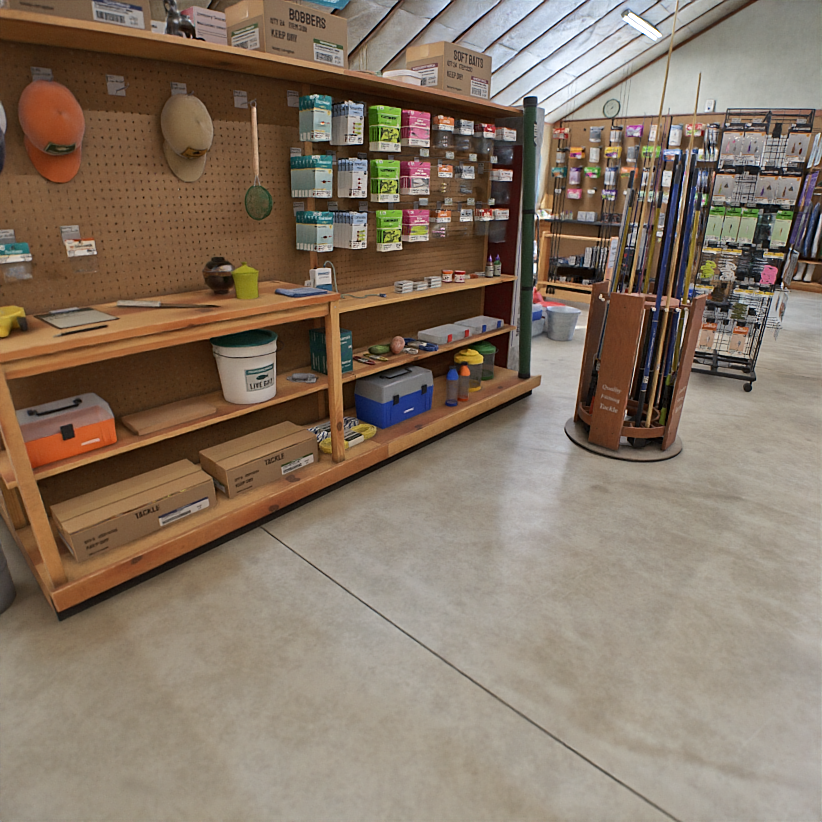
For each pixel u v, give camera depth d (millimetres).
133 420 1737
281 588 1610
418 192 2327
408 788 1055
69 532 1469
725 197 2968
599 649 1400
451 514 2001
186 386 1968
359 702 1245
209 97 1729
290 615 1506
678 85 7969
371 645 1410
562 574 1686
